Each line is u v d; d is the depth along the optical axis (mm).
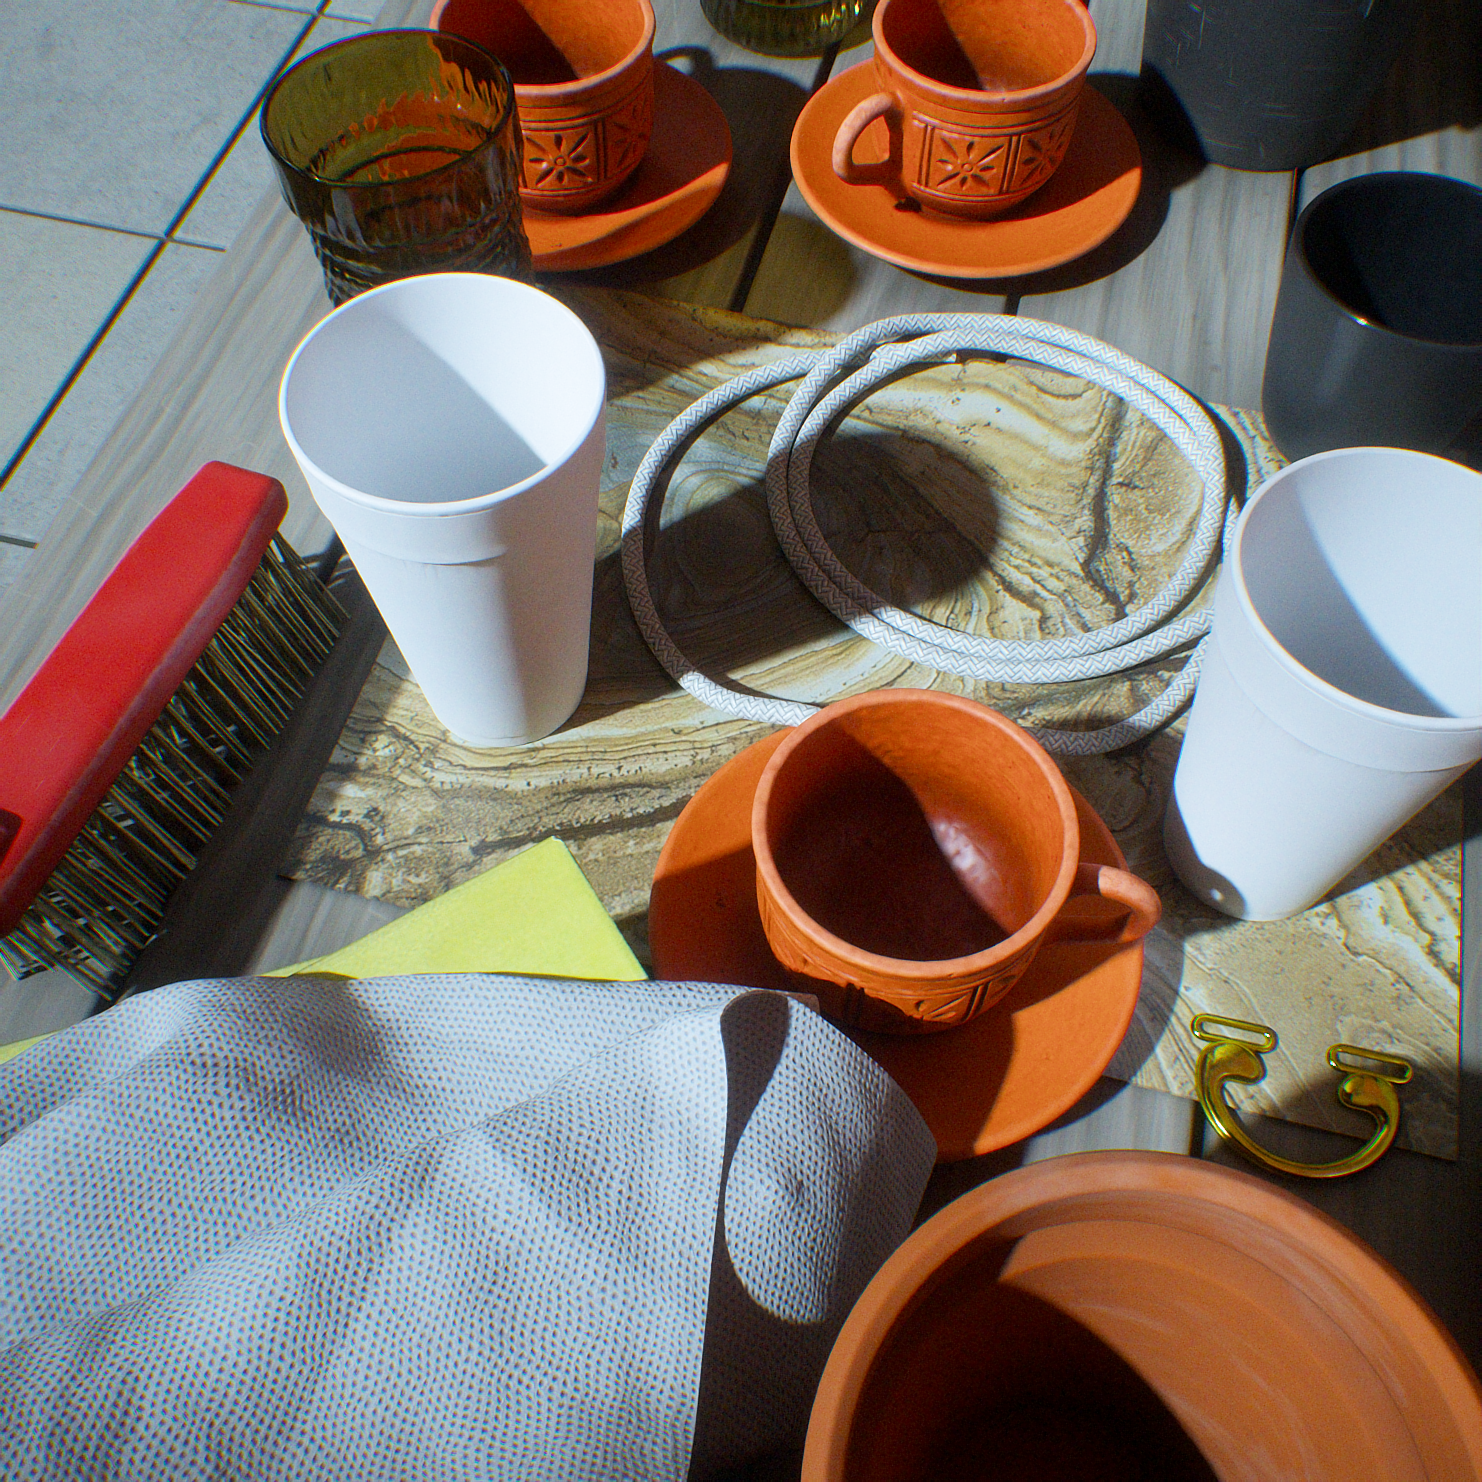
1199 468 552
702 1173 346
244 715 484
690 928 444
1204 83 621
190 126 1898
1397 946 460
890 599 526
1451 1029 446
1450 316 543
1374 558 410
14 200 1823
